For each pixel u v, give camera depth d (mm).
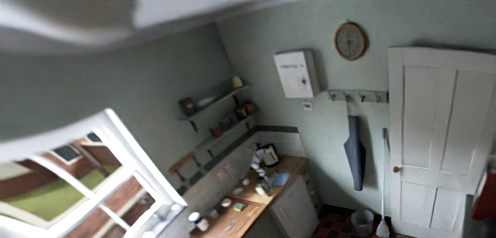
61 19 326
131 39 1011
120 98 1069
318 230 2980
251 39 1582
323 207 3154
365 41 1418
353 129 1945
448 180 2023
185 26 1278
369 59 1529
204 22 1401
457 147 1756
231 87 1882
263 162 2486
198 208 1897
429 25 1253
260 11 1386
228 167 2085
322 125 2108
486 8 1079
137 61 1087
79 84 882
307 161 2485
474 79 1337
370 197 2708
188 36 1338
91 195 1155
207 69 1605
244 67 1804
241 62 1769
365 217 2913
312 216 2789
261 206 2014
